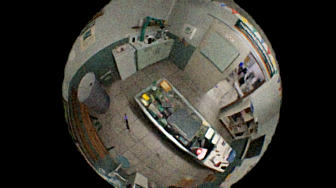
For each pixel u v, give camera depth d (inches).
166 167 43.70
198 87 94.89
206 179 32.64
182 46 76.97
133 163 37.17
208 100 91.29
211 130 34.75
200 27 47.70
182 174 40.87
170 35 76.04
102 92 42.27
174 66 100.73
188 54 78.90
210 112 84.05
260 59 19.90
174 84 87.06
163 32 77.70
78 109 21.75
